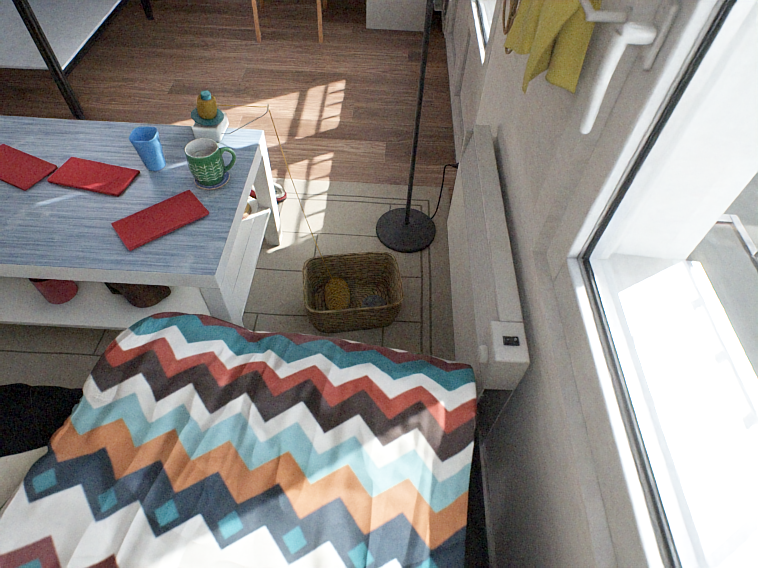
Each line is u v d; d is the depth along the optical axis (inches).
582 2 24.53
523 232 39.28
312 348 35.09
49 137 52.63
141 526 26.79
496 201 43.02
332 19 112.87
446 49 105.60
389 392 31.36
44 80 92.35
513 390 36.36
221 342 34.81
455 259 53.08
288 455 29.33
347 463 29.05
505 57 48.92
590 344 26.35
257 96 91.40
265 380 31.80
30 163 49.19
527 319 36.96
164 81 93.58
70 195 47.04
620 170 24.90
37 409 35.42
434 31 110.80
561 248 31.17
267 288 62.85
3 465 33.39
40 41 73.65
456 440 29.86
